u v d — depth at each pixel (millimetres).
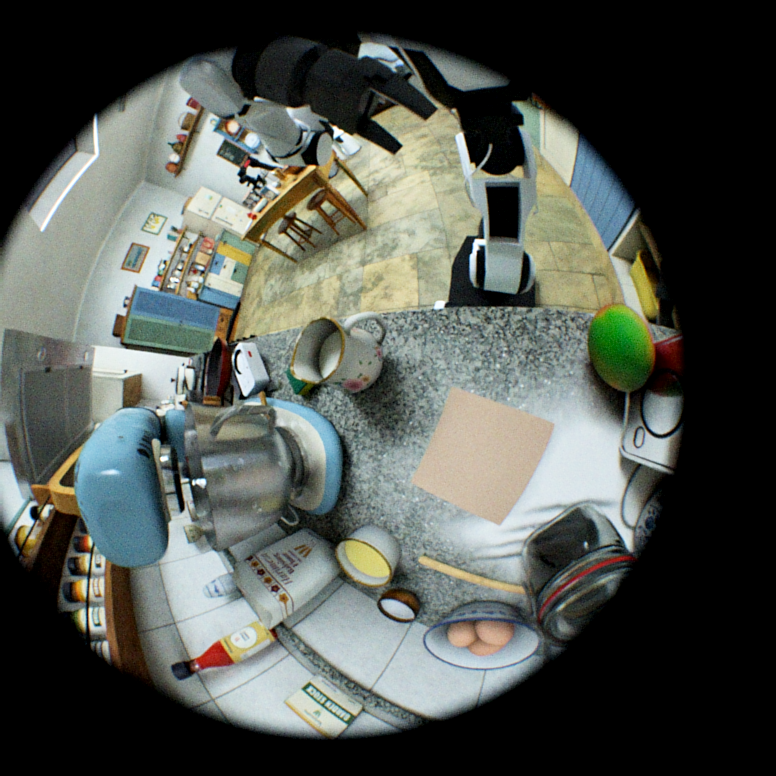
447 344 180
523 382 122
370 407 242
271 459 185
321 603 175
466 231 768
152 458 119
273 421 195
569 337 84
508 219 209
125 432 111
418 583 150
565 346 88
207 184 1806
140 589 100
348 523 244
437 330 188
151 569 155
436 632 78
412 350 209
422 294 1010
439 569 132
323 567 200
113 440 90
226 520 123
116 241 1303
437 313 188
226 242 2557
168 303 2134
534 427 109
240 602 175
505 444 128
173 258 2253
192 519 330
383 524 206
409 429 204
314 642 100
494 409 140
